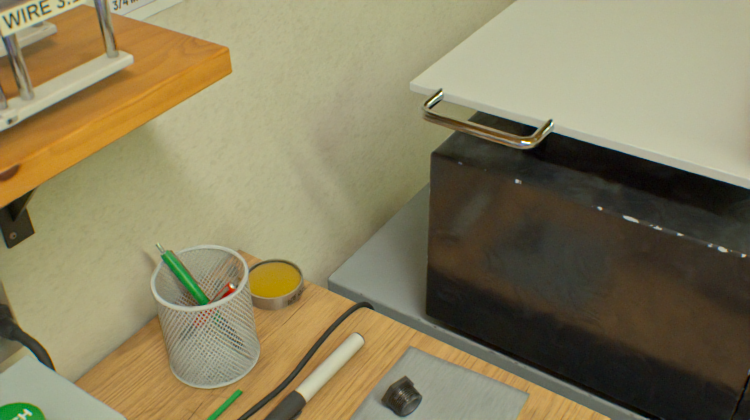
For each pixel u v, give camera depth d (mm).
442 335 817
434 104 657
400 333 752
